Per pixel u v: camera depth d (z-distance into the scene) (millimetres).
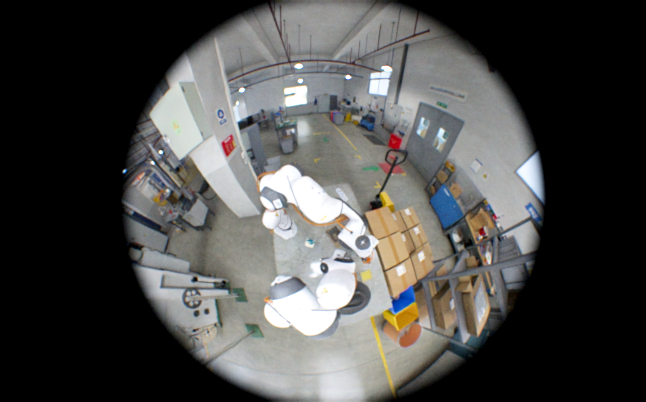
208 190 2116
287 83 4322
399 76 1478
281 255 799
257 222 1722
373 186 2338
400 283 727
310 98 6090
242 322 501
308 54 1727
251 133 1650
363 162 2839
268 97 4791
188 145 287
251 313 687
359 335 647
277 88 3037
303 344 505
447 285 541
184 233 1025
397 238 1032
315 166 2640
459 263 443
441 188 1682
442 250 1388
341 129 4405
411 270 795
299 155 2938
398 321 594
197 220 998
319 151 3071
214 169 796
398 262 871
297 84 4661
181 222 768
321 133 3990
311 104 6604
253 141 1817
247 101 4191
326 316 153
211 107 309
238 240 1450
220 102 390
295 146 3286
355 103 5258
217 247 1232
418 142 2500
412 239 1250
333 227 967
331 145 3325
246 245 1432
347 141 3581
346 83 4973
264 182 420
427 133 1988
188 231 1124
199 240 1142
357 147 3345
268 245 1508
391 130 3506
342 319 481
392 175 2623
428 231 1701
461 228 1372
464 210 1139
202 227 1262
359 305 483
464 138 884
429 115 1578
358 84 3901
